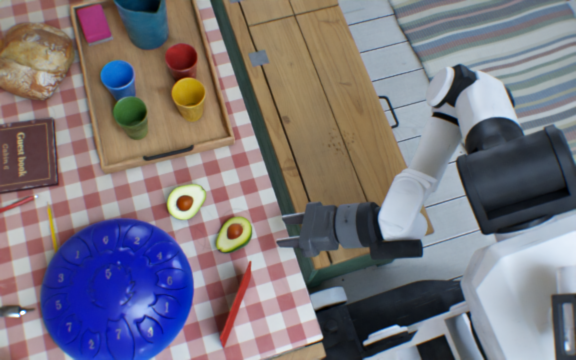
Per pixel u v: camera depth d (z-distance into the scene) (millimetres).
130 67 1417
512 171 863
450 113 1134
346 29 1961
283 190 1915
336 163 1792
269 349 1302
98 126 1454
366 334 1895
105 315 1156
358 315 1915
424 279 2142
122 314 1159
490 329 865
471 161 896
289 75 1889
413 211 1112
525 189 867
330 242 1203
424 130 1170
